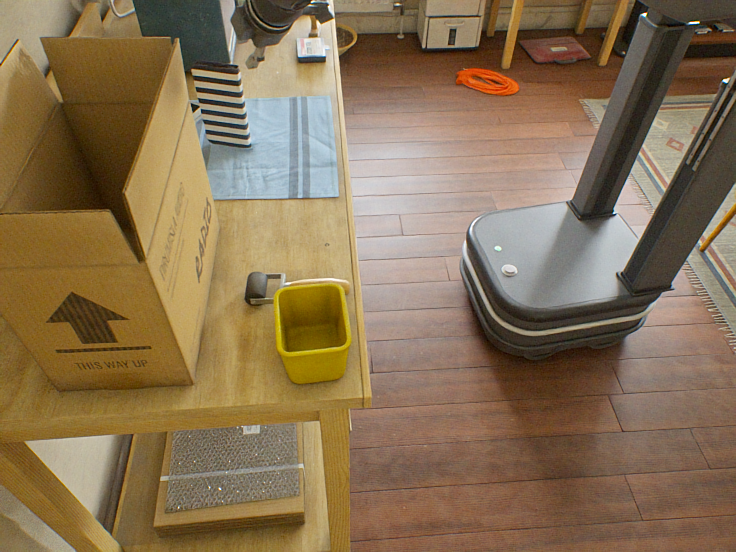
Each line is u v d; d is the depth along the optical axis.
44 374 0.780
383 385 1.816
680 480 1.628
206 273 0.864
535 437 1.708
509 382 1.832
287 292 0.780
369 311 2.017
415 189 2.477
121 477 1.480
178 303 0.704
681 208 1.484
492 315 1.784
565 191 2.483
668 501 1.587
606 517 1.554
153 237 0.620
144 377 0.748
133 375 0.742
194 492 1.316
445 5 3.111
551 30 3.520
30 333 0.666
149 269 0.602
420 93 3.010
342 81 3.079
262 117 1.208
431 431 1.712
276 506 1.297
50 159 0.756
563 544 1.505
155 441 1.464
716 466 1.658
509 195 2.460
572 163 2.619
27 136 0.708
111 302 0.634
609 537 1.520
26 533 1.053
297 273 0.912
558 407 1.775
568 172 2.574
